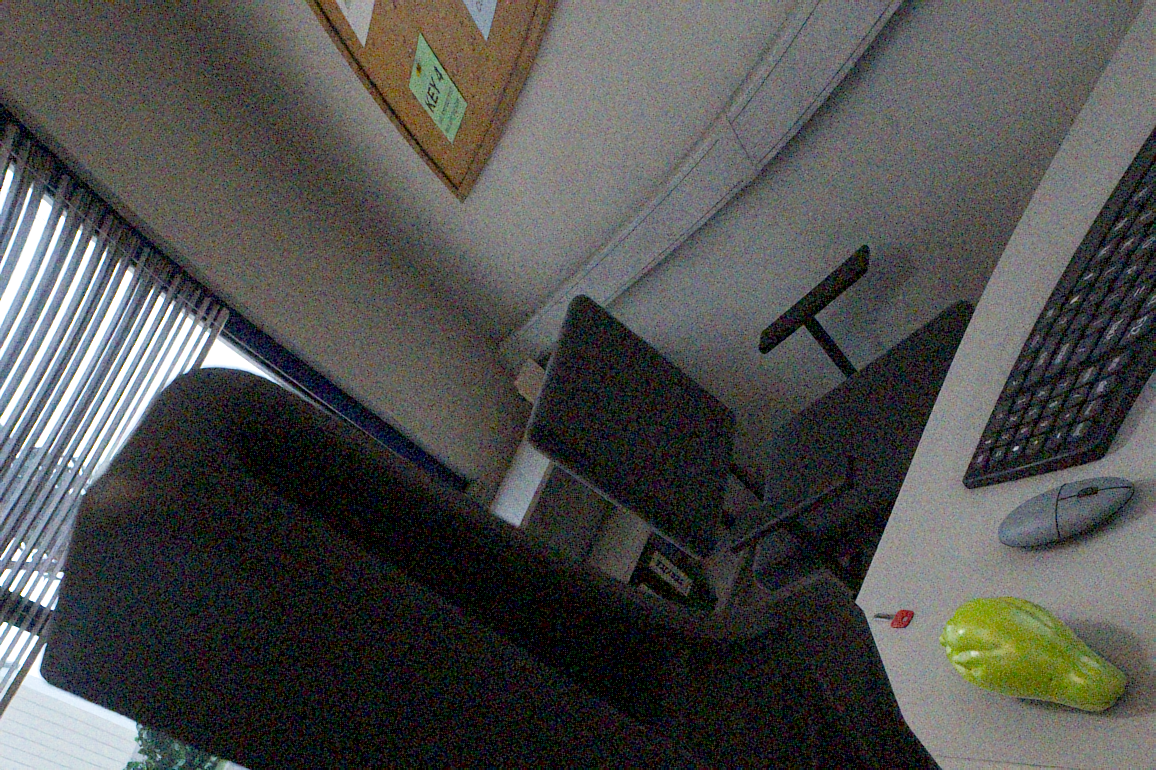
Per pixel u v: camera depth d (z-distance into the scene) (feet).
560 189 5.270
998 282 3.019
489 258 6.170
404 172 5.765
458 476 7.316
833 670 0.353
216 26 5.729
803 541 4.222
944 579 2.570
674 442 4.877
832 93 4.171
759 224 4.873
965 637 2.074
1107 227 2.647
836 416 4.902
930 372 4.337
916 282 4.803
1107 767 1.889
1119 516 2.165
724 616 0.230
